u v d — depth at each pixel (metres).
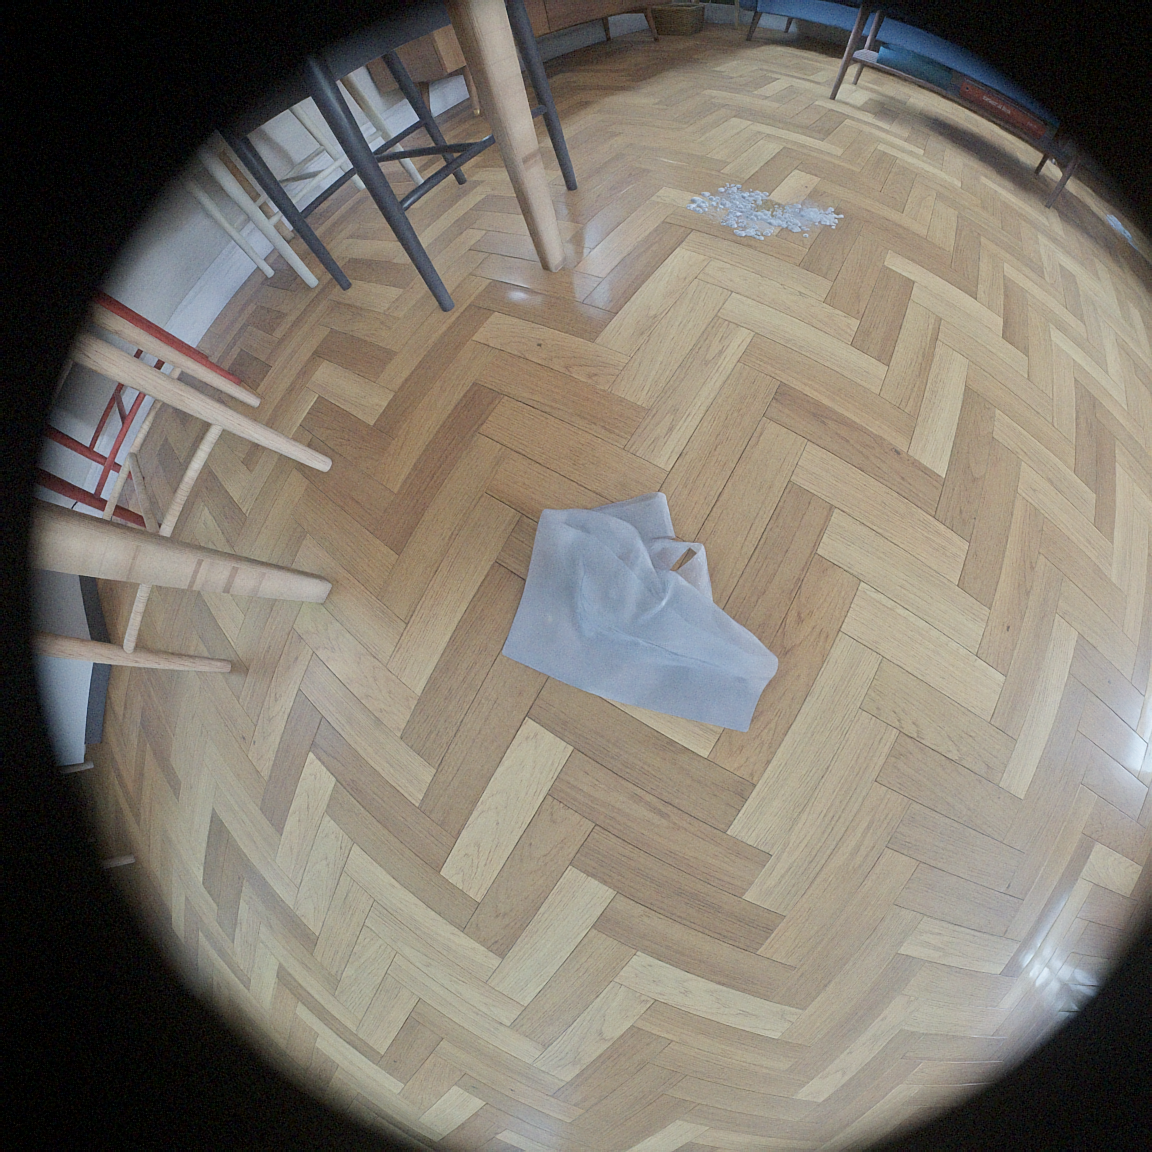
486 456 0.463
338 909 0.361
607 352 0.480
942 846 0.336
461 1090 0.285
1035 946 0.273
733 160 0.574
